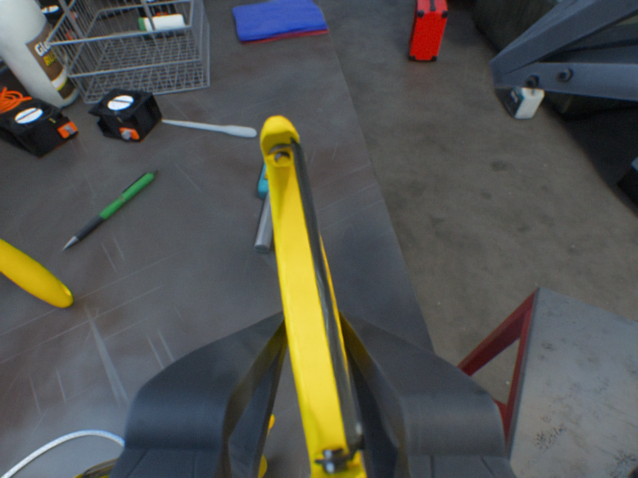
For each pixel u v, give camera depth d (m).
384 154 1.742
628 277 1.270
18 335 0.312
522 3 1.975
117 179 0.433
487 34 2.337
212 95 0.541
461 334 1.168
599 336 0.484
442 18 2.057
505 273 1.302
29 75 0.485
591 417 0.425
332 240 0.361
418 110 1.957
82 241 0.374
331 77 0.559
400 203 1.538
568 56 0.117
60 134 0.472
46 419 0.268
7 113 0.467
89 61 0.582
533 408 0.434
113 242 0.372
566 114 1.817
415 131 1.843
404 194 1.570
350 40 2.518
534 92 1.746
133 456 0.064
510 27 2.100
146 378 0.284
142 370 0.288
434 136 1.811
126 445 0.065
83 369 0.291
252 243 0.363
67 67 0.494
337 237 0.363
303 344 0.082
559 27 0.108
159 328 0.310
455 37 2.475
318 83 0.549
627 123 1.807
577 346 0.477
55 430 0.263
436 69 2.219
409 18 2.702
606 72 0.107
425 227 1.450
